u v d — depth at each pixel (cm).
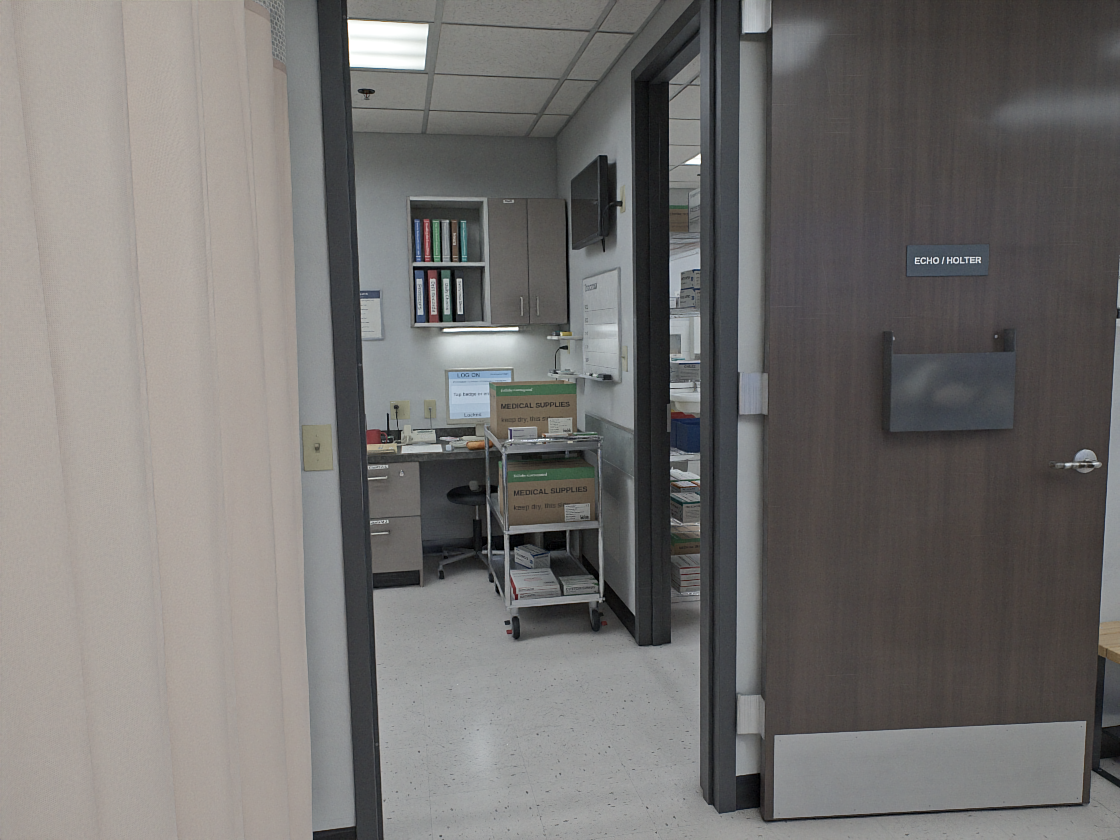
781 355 209.8
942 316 211.1
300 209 192.0
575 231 410.5
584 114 417.9
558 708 294.8
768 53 204.3
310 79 189.5
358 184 471.2
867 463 214.1
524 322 465.1
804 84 202.8
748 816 227.3
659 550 347.5
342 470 198.6
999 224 209.3
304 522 199.5
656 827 223.1
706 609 228.4
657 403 340.6
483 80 375.7
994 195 208.5
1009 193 208.6
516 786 244.5
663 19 293.4
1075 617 222.1
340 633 204.0
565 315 469.4
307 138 190.7
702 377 228.0
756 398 215.2
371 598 207.9
